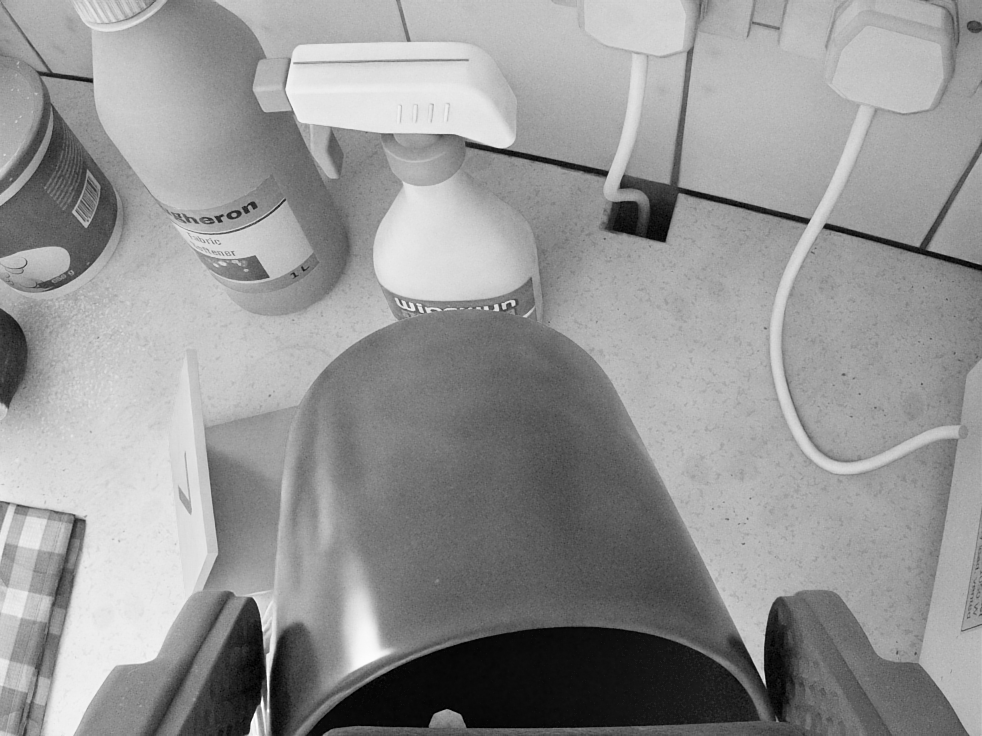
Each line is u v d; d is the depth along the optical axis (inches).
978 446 17.08
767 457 19.73
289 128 17.75
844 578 18.63
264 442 20.73
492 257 17.61
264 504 20.21
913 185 19.01
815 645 5.13
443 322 7.79
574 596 4.88
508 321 7.92
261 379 21.56
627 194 20.66
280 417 20.91
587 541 5.34
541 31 18.49
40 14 22.96
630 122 16.66
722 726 2.19
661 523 5.99
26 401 22.02
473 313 7.94
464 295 18.36
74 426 21.64
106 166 24.36
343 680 4.80
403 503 5.78
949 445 19.38
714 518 19.39
